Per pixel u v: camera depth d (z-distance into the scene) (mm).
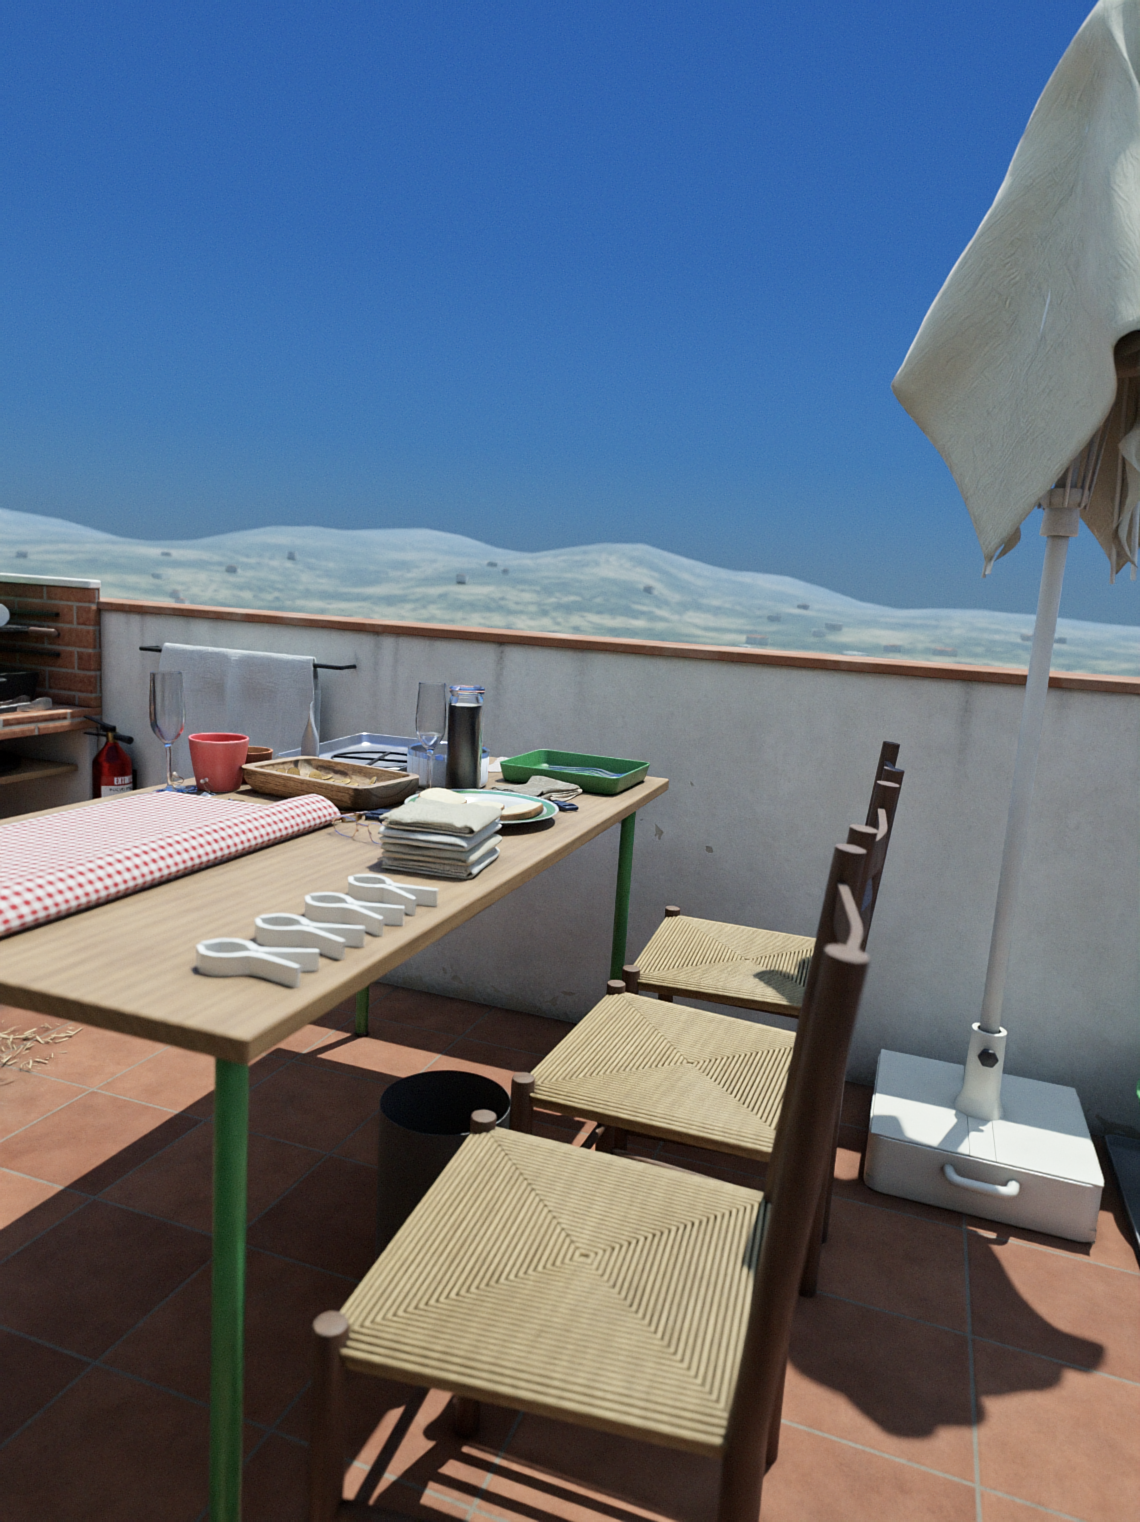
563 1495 1307
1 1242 1721
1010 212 1860
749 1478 851
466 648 2680
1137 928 2223
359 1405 1427
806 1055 792
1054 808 2246
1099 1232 1942
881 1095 2165
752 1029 1671
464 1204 1154
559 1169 1234
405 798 1849
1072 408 1752
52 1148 2000
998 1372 1567
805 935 2475
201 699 2898
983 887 2319
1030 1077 2341
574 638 2570
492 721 2683
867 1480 1360
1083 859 2240
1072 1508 1341
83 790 3145
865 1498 1333
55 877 1167
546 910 2704
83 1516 1243
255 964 1018
